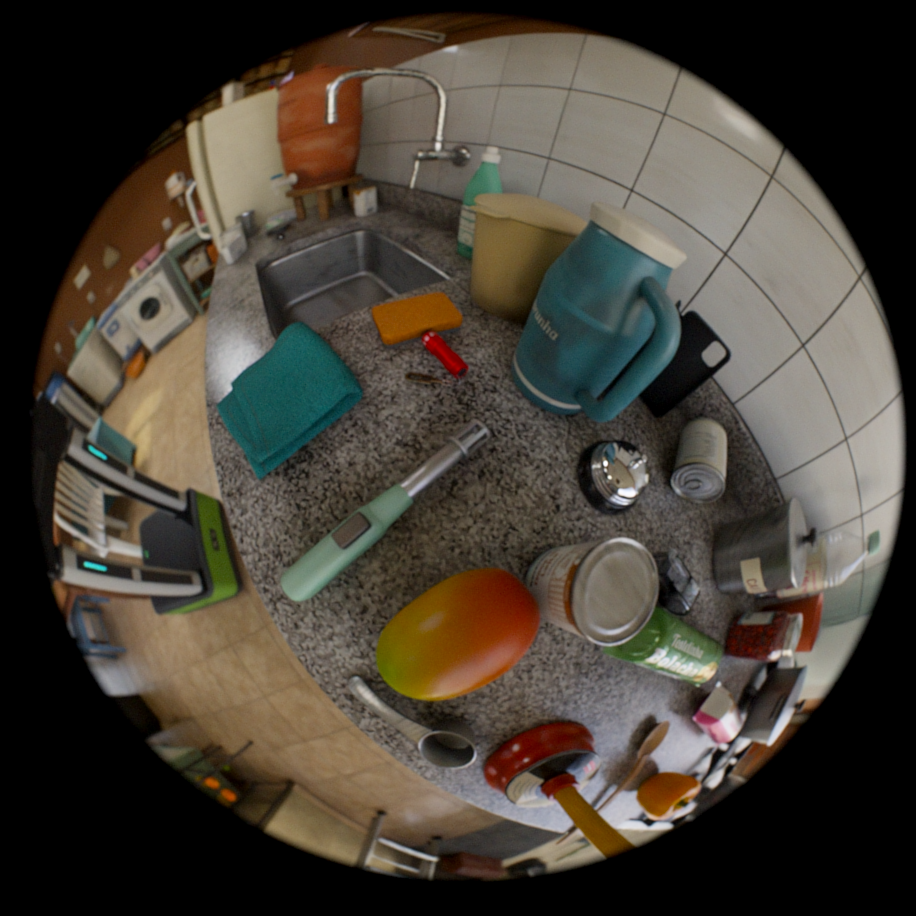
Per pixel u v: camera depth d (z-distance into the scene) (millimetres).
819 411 110
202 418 1073
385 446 241
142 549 481
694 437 240
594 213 121
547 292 185
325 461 226
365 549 185
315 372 233
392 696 145
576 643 182
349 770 439
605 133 132
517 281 276
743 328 181
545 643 181
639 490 212
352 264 605
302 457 224
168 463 909
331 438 237
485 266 280
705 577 216
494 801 83
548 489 244
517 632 129
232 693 493
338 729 570
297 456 224
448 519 220
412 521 215
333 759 460
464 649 117
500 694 156
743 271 139
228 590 649
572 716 145
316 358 240
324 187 395
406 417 257
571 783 68
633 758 102
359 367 276
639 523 239
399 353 291
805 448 144
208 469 966
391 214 528
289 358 240
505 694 156
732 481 277
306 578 154
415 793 412
